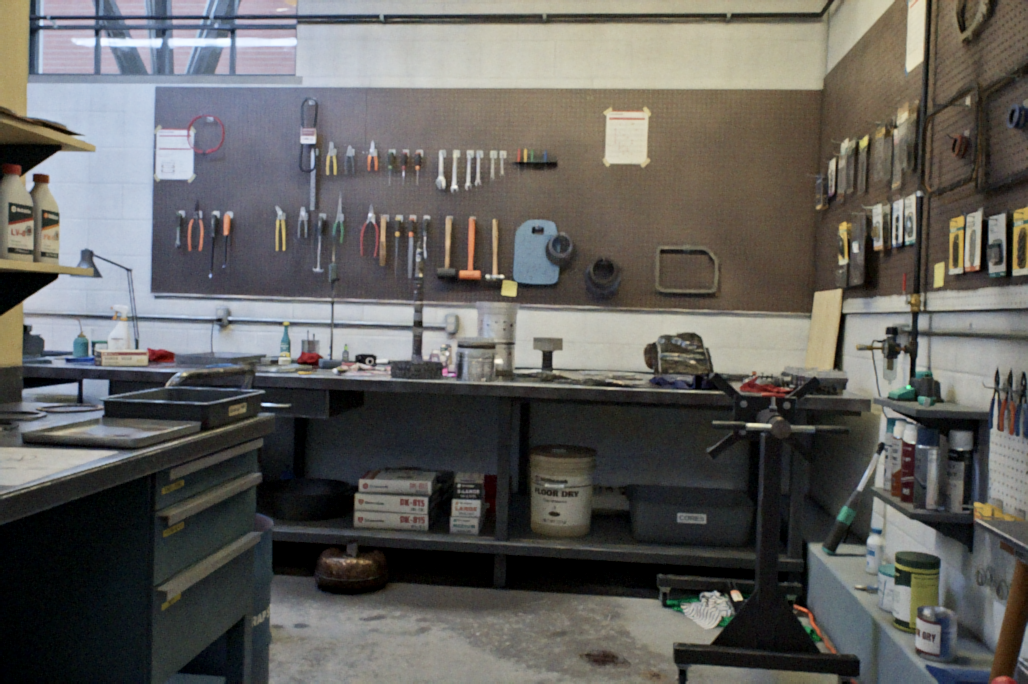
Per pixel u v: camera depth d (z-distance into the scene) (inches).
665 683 109.82
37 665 69.24
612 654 118.72
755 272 181.38
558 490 149.03
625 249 184.85
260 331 193.55
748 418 113.84
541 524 150.73
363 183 189.64
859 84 152.97
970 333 103.36
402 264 189.09
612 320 185.42
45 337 198.81
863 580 121.69
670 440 184.64
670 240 183.05
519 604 138.17
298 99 190.78
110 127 196.24
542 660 115.93
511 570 156.51
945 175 112.74
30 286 86.66
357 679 108.10
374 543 146.66
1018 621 51.91
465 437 189.19
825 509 169.00
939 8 116.77
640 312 184.78
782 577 157.50
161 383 150.26
